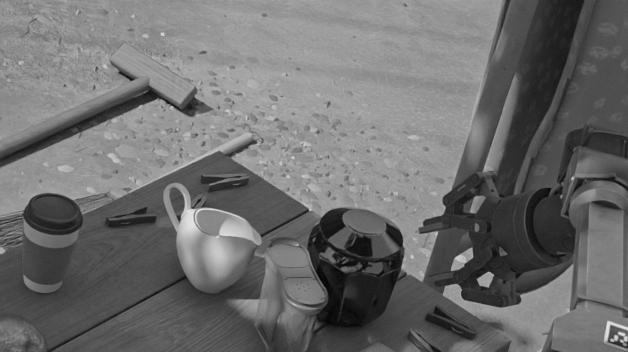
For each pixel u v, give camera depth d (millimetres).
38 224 1966
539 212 1677
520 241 1681
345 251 2030
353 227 2049
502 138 2546
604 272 1472
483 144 2376
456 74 3827
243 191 2288
